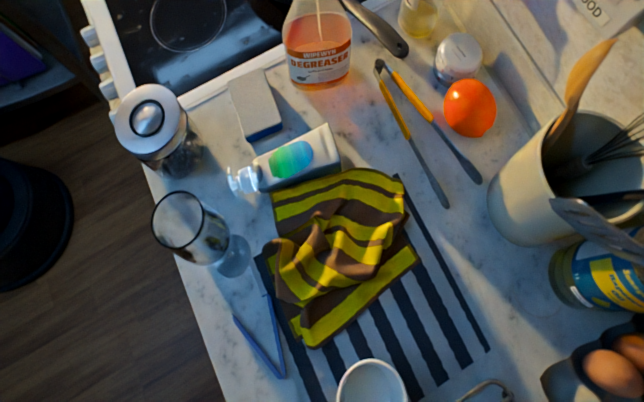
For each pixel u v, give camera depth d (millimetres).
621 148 463
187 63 696
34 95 1395
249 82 625
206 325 555
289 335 550
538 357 539
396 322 553
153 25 719
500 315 555
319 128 589
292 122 639
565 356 539
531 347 542
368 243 562
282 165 577
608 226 295
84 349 1396
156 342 1400
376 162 619
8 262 1325
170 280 1458
